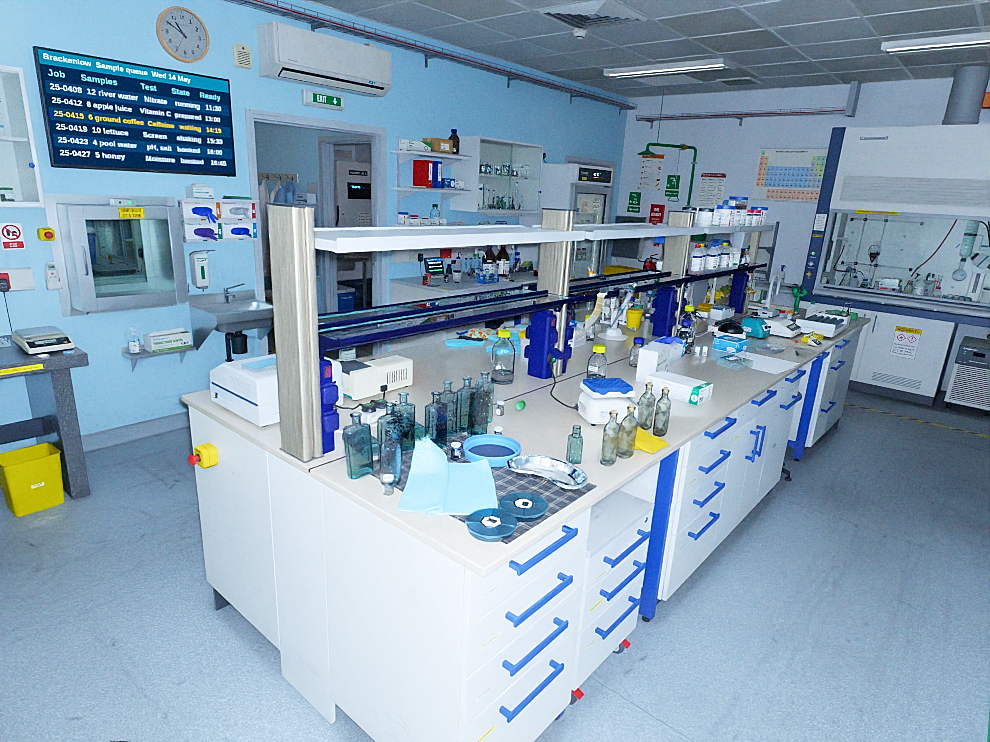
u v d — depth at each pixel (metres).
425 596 1.483
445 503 1.567
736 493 2.925
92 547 2.818
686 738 1.978
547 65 5.918
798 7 3.805
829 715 2.096
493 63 5.485
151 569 2.683
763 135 6.669
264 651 2.251
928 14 3.810
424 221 5.180
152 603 2.472
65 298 3.512
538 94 6.280
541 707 1.793
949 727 2.072
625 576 2.109
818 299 5.833
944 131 4.976
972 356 5.228
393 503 1.572
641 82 6.528
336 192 7.829
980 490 3.868
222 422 2.064
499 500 1.607
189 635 2.310
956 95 5.165
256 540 2.067
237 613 2.440
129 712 1.968
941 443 4.624
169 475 3.527
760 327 3.697
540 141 6.476
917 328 5.401
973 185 4.920
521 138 6.233
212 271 4.128
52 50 3.168
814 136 6.351
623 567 2.076
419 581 1.487
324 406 1.792
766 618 2.570
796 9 3.846
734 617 2.566
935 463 4.249
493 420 2.174
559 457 1.897
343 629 1.785
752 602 2.669
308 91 4.295
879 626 2.557
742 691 2.180
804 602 2.687
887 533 3.296
